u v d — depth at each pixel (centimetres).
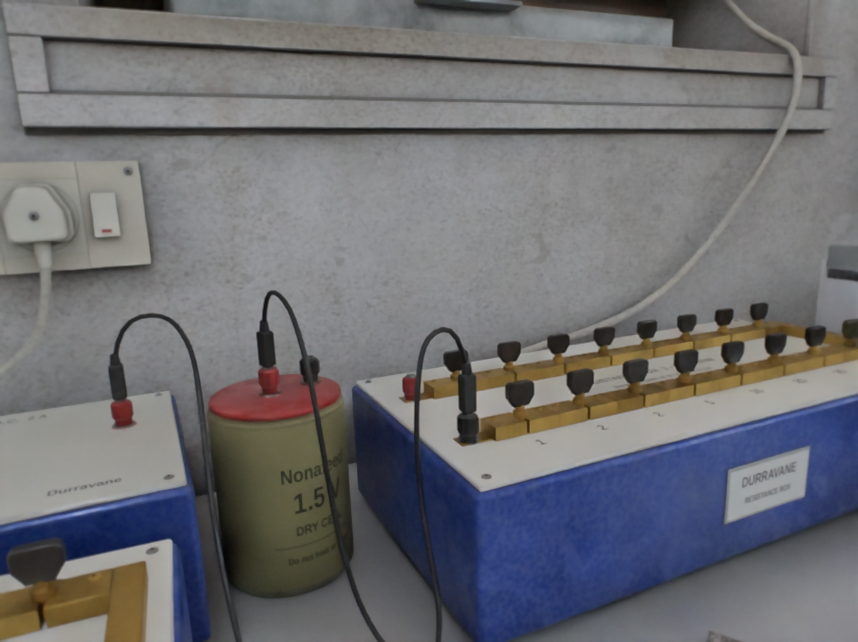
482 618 31.7
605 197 63.7
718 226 68.1
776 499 39.8
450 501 33.2
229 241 49.9
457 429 35.8
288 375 42.9
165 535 31.5
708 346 53.2
